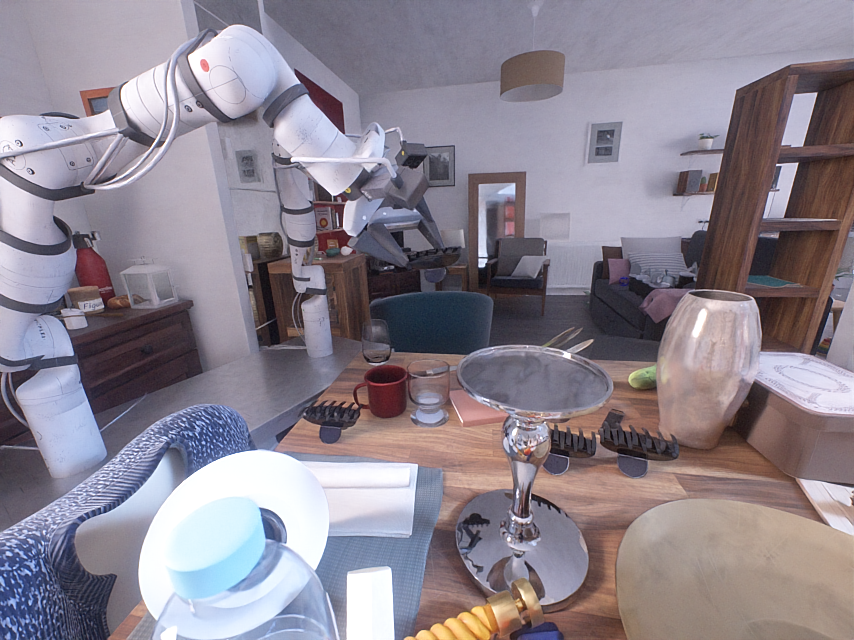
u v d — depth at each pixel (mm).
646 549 377
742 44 3353
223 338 1495
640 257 3038
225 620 327
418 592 373
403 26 2795
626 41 3200
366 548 426
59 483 710
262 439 894
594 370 364
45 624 363
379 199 538
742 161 1717
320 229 3796
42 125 446
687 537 394
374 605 315
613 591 371
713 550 386
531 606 306
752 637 324
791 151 1543
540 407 303
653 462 551
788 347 1812
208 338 1509
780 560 374
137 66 1209
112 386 1132
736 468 533
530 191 4373
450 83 4106
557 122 4098
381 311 1863
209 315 1472
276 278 1572
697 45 3338
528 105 4098
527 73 2453
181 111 419
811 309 1726
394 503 484
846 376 571
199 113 420
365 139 482
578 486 510
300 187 3067
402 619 349
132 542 485
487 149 4316
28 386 680
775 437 527
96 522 446
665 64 3760
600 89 3929
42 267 545
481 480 528
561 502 484
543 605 350
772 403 529
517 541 403
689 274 2732
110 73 1233
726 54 3572
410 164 626
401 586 380
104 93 1223
